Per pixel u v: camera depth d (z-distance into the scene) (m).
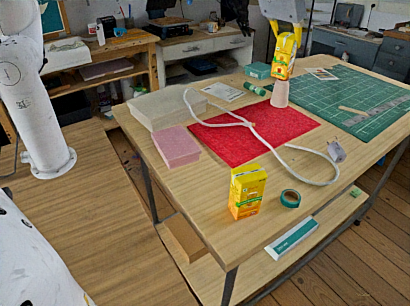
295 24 0.498
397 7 2.142
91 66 2.123
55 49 1.575
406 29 1.797
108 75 1.984
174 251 1.129
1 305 0.097
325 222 1.216
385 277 1.160
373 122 0.757
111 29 1.808
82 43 1.592
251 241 0.447
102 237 0.451
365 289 1.122
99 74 1.946
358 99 0.890
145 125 0.756
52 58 1.452
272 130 0.725
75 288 0.174
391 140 0.680
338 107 0.838
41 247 0.131
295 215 0.488
